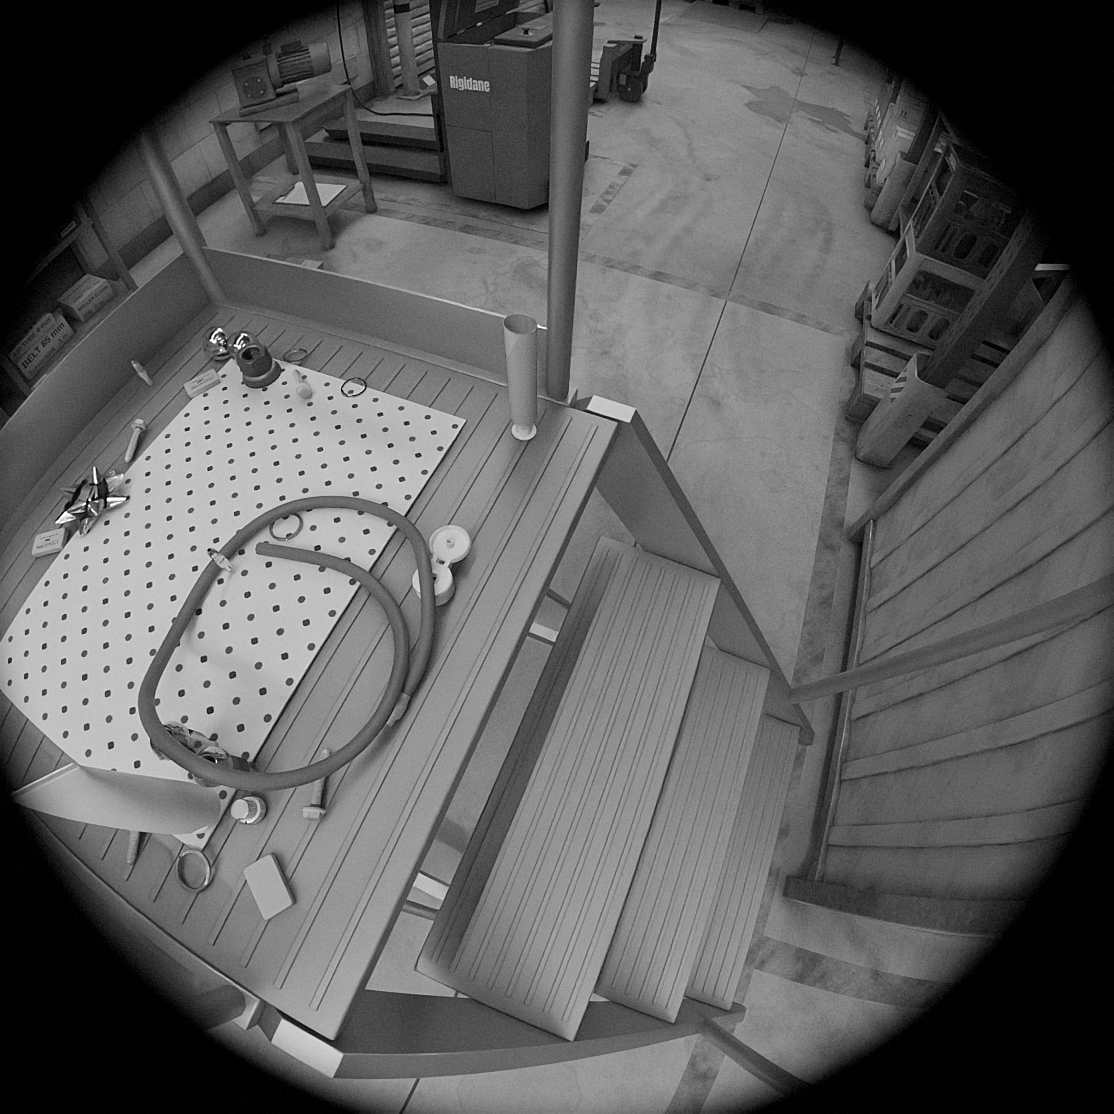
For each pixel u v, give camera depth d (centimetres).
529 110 207.4
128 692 40.0
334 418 54.5
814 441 185.8
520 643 44.9
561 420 55.6
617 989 69.6
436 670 42.2
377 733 37.2
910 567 122.7
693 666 68.0
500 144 224.0
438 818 37.5
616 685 66.6
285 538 47.0
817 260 244.2
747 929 93.5
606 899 54.9
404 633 42.1
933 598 107.7
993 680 79.6
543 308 217.4
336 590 45.0
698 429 186.8
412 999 43.6
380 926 33.5
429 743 39.6
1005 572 85.0
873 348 194.8
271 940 32.6
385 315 57.5
